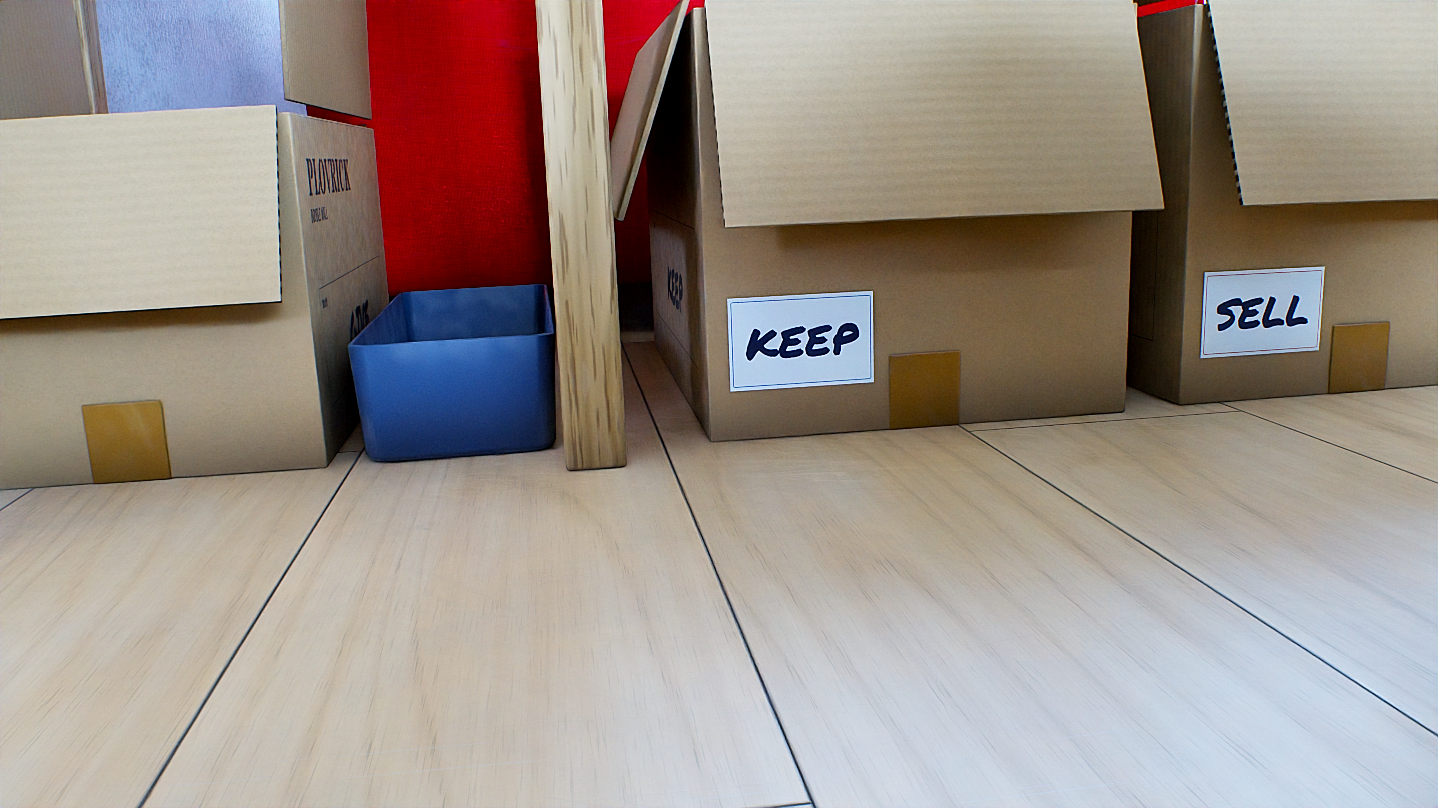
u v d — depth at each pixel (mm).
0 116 761
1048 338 733
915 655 403
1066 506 562
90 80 955
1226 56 699
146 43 1313
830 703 371
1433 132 713
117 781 335
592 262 637
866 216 648
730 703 374
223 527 581
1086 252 724
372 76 1077
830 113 654
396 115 1088
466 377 687
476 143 1104
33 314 607
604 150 625
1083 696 367
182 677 406
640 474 651
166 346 663
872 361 718
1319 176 697
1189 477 601
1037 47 675
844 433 727
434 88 1088
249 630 448
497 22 1083
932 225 706
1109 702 362
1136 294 809
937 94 664
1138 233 800
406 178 1102
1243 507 548
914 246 708
